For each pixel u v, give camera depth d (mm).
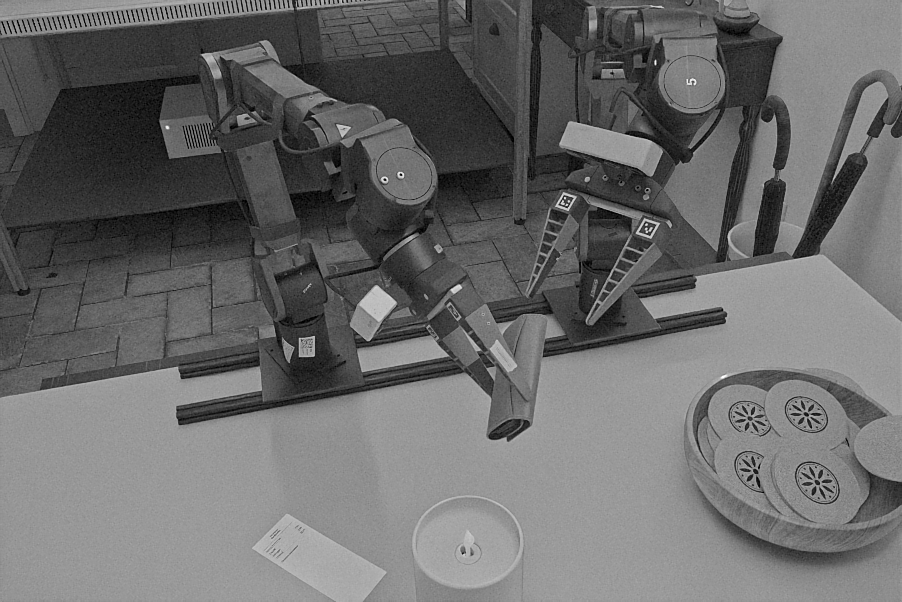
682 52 684
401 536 917
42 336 2402
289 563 891
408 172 662
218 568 889
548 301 1232
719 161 2327
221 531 930
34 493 985
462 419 1067
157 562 898
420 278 692
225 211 2985
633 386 1109
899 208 1672
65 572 891
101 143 2957
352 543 911
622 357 1160
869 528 815
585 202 776
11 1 2199
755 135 2130
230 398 1084
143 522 944
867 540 829
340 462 1011
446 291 674
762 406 980
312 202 3022
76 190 2660
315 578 875
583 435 1037
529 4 2394
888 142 1671
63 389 1139
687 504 942
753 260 1359
